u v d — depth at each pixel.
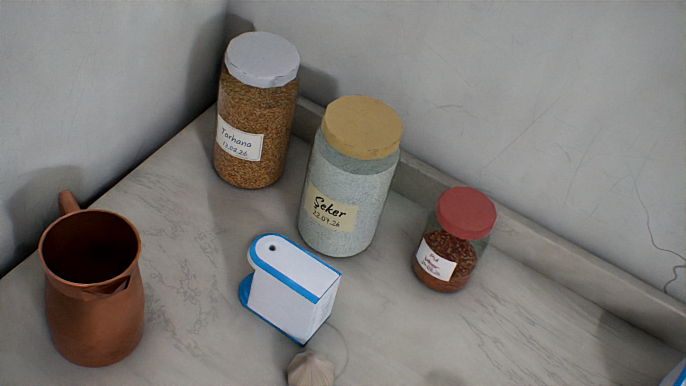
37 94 0.824
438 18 0.913
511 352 0.943
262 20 1.060
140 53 0.953
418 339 0.933
